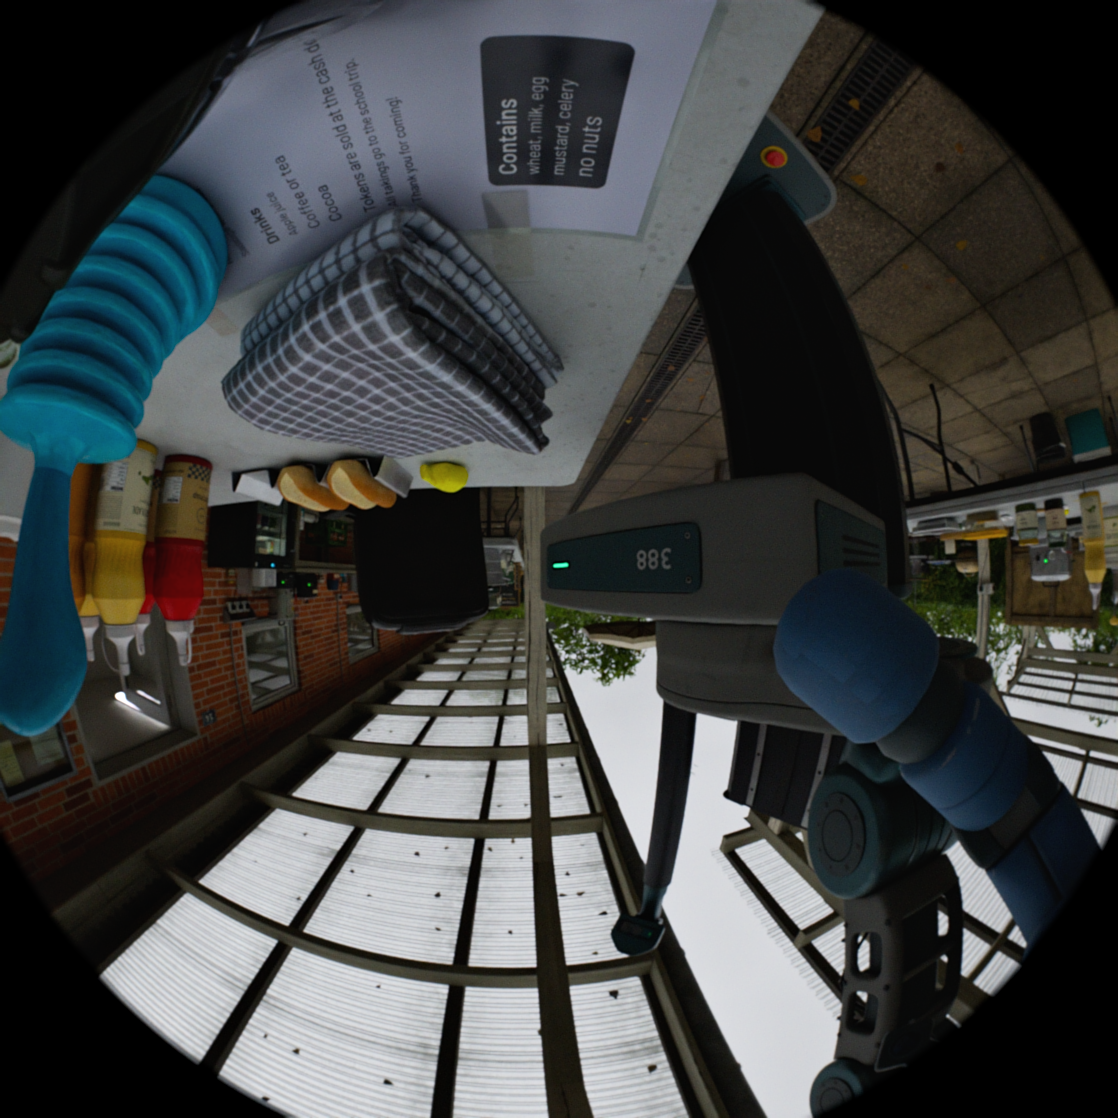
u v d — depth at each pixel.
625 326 0.198
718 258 0.423
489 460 0.477
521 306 0.179
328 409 0.159
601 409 0.325
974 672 0.106
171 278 0.053
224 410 0.230
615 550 0.241
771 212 0.309
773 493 0.162
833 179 0.311
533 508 1.664
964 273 0.312
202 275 0.069
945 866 0.073
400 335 0.105
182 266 0.053
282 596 2.451
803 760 0.340
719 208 0.381
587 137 0.067
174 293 0.061
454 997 0.540
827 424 0.327
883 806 0.121
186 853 0.757
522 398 0.191
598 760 2.452
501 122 0.059
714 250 0.426
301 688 3.009
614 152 0.074
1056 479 0.223
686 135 0.060
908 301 0.580
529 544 1.655
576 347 0.224
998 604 2.611
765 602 0.164
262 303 0.127
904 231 0.337
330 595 3.792
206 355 0.149
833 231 0.474
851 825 0.139
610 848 1.411
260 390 0.127
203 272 0.068
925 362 0.831
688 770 0.448
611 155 0.075
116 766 0.703
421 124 0.054
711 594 0.185
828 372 0.314
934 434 1.405
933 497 0.718
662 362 1.341
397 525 1.117
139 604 0.231
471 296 0.136
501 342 0.162
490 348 0.153
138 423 0.078
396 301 0.094
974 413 0.980
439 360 0.125
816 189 0.263
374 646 5.155
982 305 0.365
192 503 0.309
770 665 0.207
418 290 0.103
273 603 2.406
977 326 0.463
